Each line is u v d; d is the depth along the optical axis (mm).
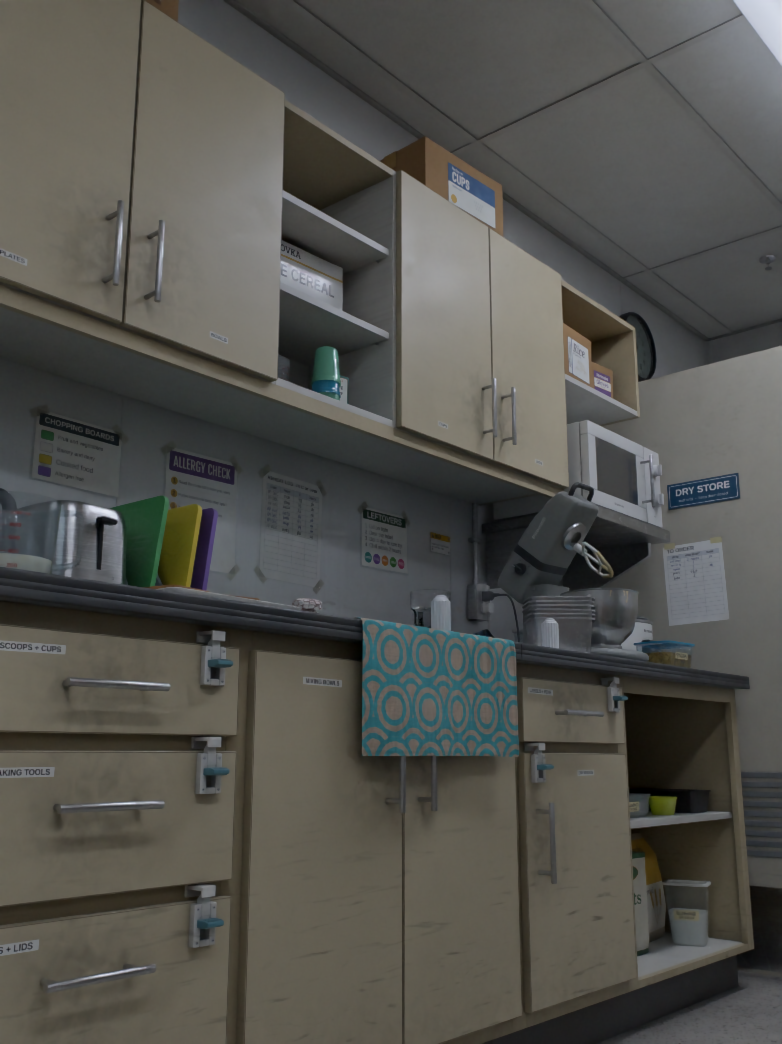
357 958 1791
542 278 3187
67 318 1866
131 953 1456
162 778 1537
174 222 2070
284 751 1730
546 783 2318
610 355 3720
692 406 3657
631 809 2802
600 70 3058
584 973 2323
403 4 2792
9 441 2098
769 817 3245
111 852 1454
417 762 1988
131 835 1483
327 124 3032
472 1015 2004
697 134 3370
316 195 2791
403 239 2659
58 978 1368
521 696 2297
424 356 2655
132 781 1497
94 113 1957
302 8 2800
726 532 3495
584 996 2344
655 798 2965
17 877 1345
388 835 1896
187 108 2143
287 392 2275
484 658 2147
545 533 2960
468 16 2837
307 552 2706
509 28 2883
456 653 2075
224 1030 1558
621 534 3343
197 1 2694
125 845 1473
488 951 2071
